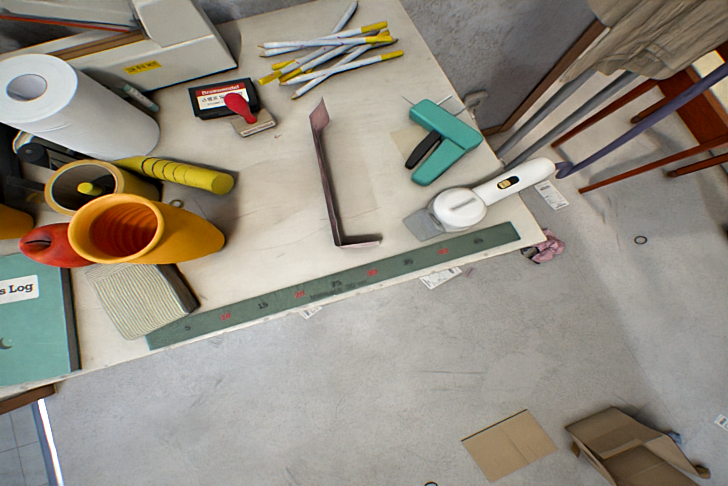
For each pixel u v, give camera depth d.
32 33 0.353
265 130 0.360
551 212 1.091
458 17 0.516
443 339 1.009
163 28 0.297
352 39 0.351
